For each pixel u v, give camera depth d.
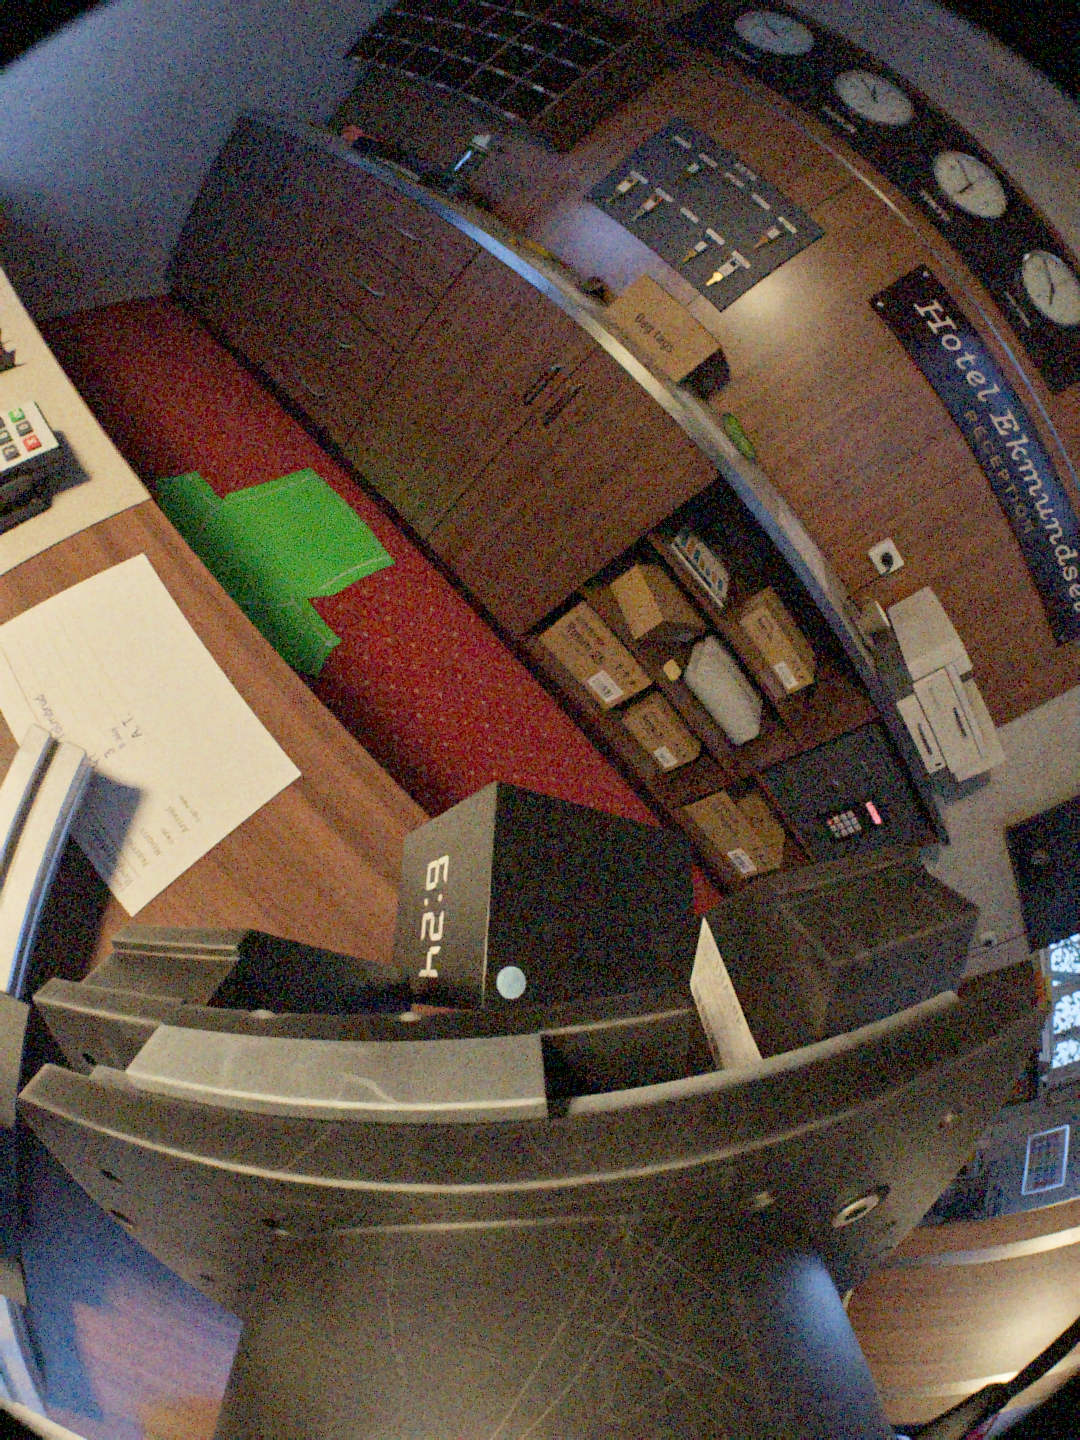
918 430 1.031
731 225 0.901
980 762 1.085
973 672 1.317
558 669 1.636
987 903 1.725
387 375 1.228
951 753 1.112
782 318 1.035
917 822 1.299
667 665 1.481
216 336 1.390
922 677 1.102
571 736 1.718
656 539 1.234
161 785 0.276
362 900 0.333
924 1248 0.427
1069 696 1.146
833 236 0.798
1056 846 1.344
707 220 0.918
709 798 1.694
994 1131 2.516
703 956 0.094
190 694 0.309
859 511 1.263
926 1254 0.412
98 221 0.723
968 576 1.176
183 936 0.063
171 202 0.889
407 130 0.946
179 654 0.312
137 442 1.090
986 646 1.249
